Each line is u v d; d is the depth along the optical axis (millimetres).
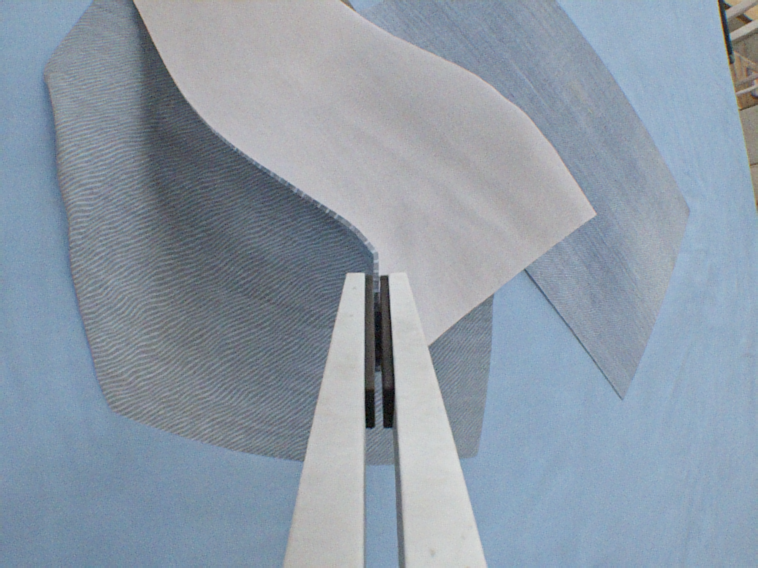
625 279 296
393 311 89
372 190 143
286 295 188
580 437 269
